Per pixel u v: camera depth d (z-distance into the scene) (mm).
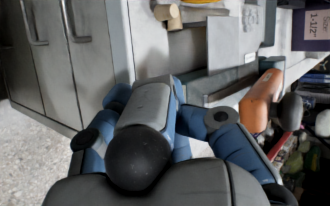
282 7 715
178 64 388
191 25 360
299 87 4786
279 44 788
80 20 370
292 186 2339
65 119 518
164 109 91
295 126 276
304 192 2408
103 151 152
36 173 1012
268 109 283
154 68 347
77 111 465
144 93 104
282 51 825
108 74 356
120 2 286
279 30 768
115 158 69
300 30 863
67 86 466
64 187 70
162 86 110
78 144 145
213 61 354
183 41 389
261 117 276
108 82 362
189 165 66
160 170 70
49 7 431
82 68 406
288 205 85
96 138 147
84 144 145
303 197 2417
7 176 925
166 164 72
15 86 728
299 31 866
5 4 597
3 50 718
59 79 484
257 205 60
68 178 73
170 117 93
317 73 4487
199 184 60
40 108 616
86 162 132
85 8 352
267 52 707
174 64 380
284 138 2744
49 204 67
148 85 113
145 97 99
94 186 69
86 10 351
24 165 970
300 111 270
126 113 90
